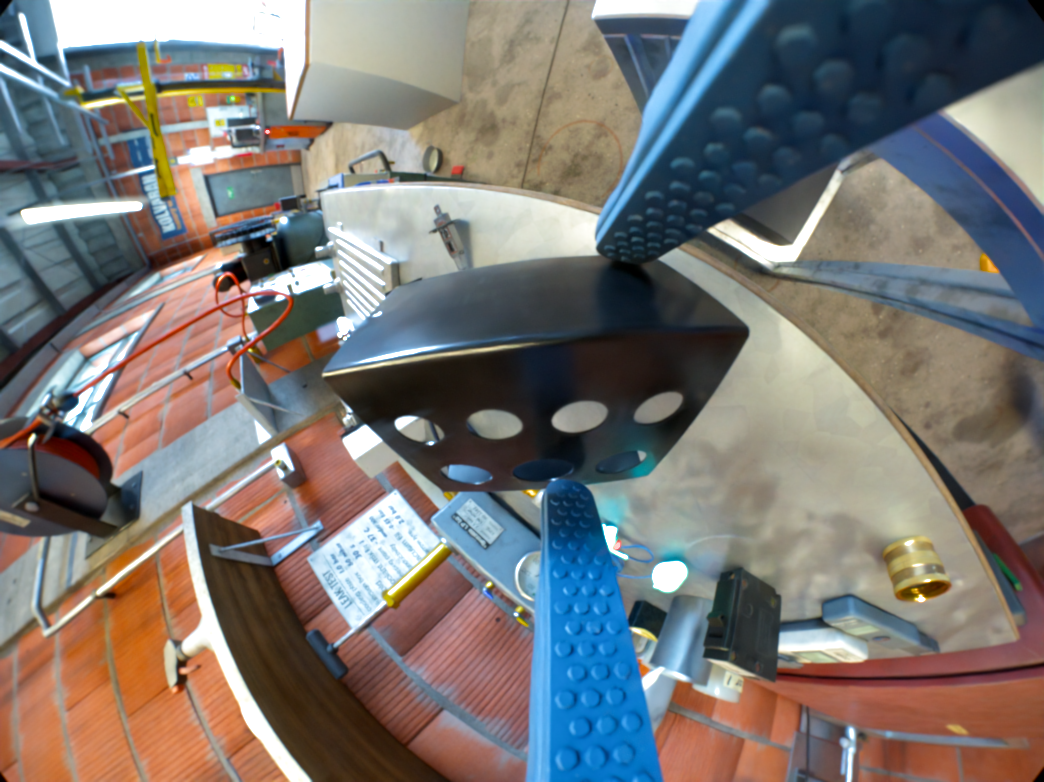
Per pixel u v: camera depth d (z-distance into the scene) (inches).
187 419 14.74
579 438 2.23
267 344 19.22
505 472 2.87
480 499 12.86
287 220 24.92
